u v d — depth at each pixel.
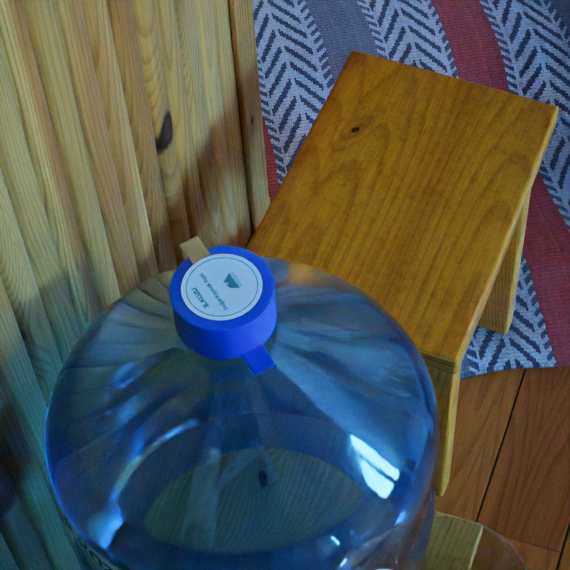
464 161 1.177
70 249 1.019
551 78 1.631
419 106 1.213
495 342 1.423
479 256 1.122
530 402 1.389
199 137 1.232
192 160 1.228
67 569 1.190
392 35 1.683
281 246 1.138
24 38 0.859
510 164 1.173
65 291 1.032
